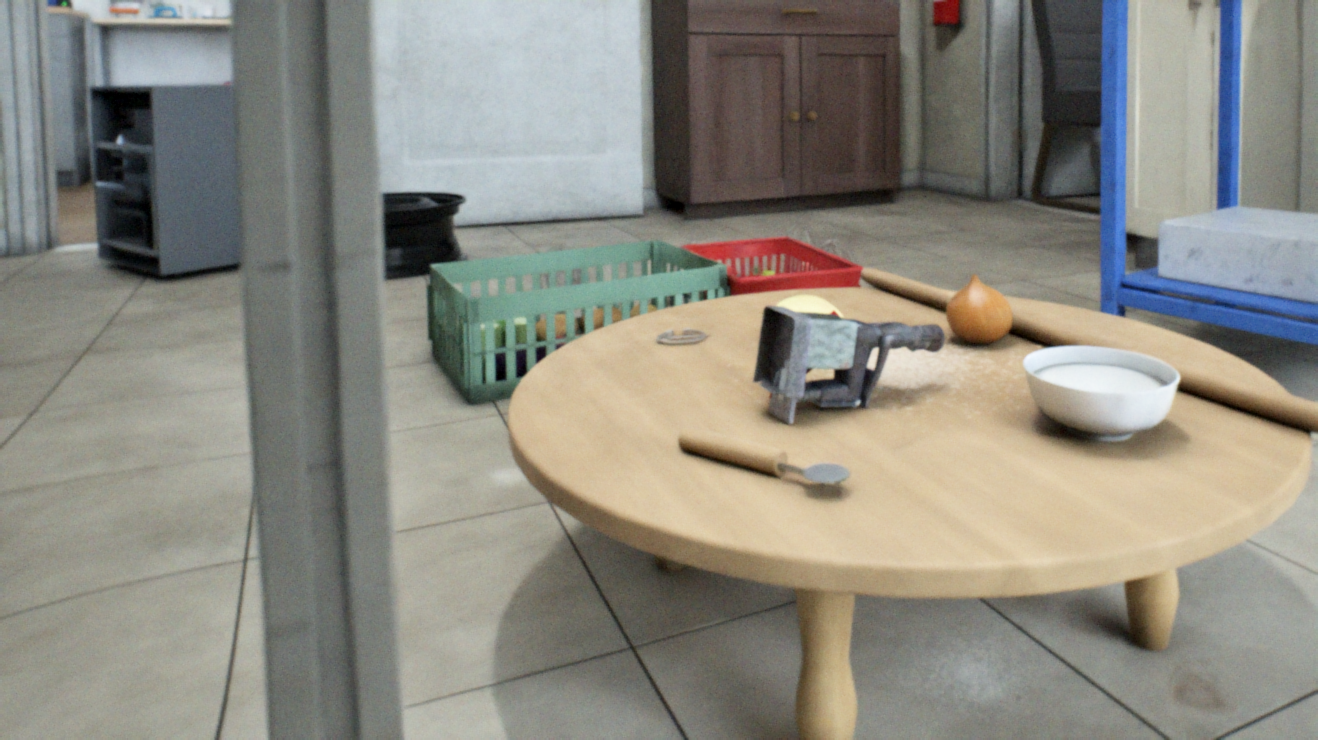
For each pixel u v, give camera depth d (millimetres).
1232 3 1899
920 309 1150
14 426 1396
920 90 4188
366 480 313
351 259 308
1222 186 1930
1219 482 660
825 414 801
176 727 748
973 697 777
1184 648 836
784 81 3436
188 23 4741
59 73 4434
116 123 2631
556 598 936
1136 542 578
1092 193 3980
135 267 2468
